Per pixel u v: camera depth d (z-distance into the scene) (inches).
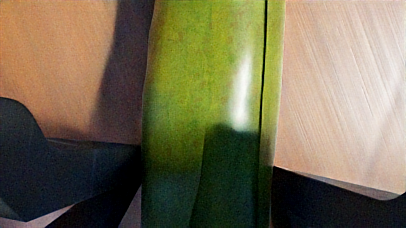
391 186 4.47
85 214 3.10
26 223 4.63
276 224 3.73
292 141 4.45
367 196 2.23
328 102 4.40
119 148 3.14
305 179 3.19
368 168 4.46
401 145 4.42
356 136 4.42
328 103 4.40
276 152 4.47
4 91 4.48
